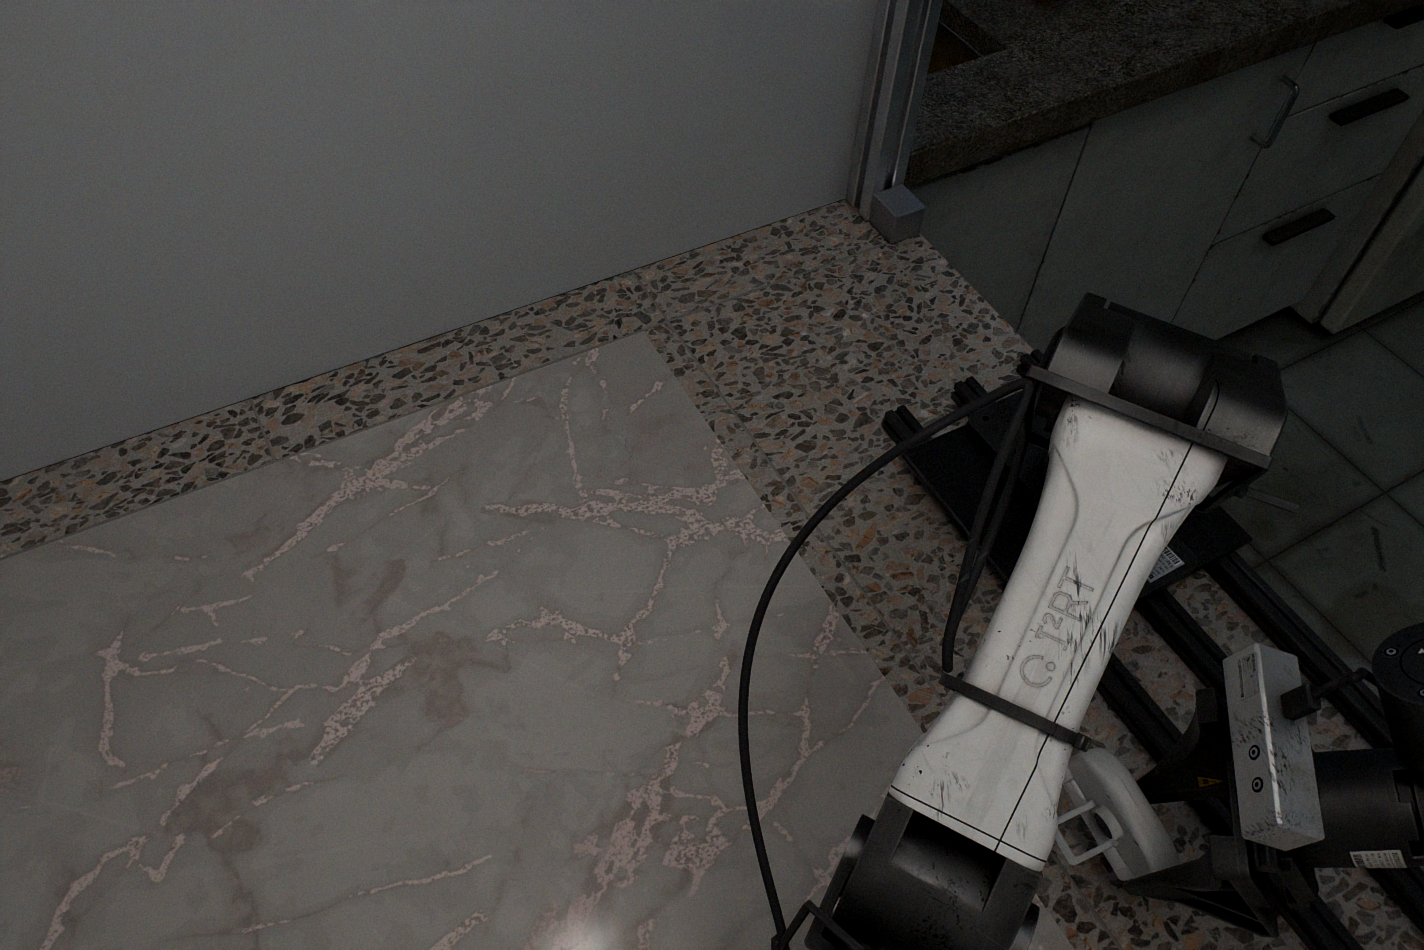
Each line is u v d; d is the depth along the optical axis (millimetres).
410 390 945
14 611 799
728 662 798
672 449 916
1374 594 1940
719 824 725
